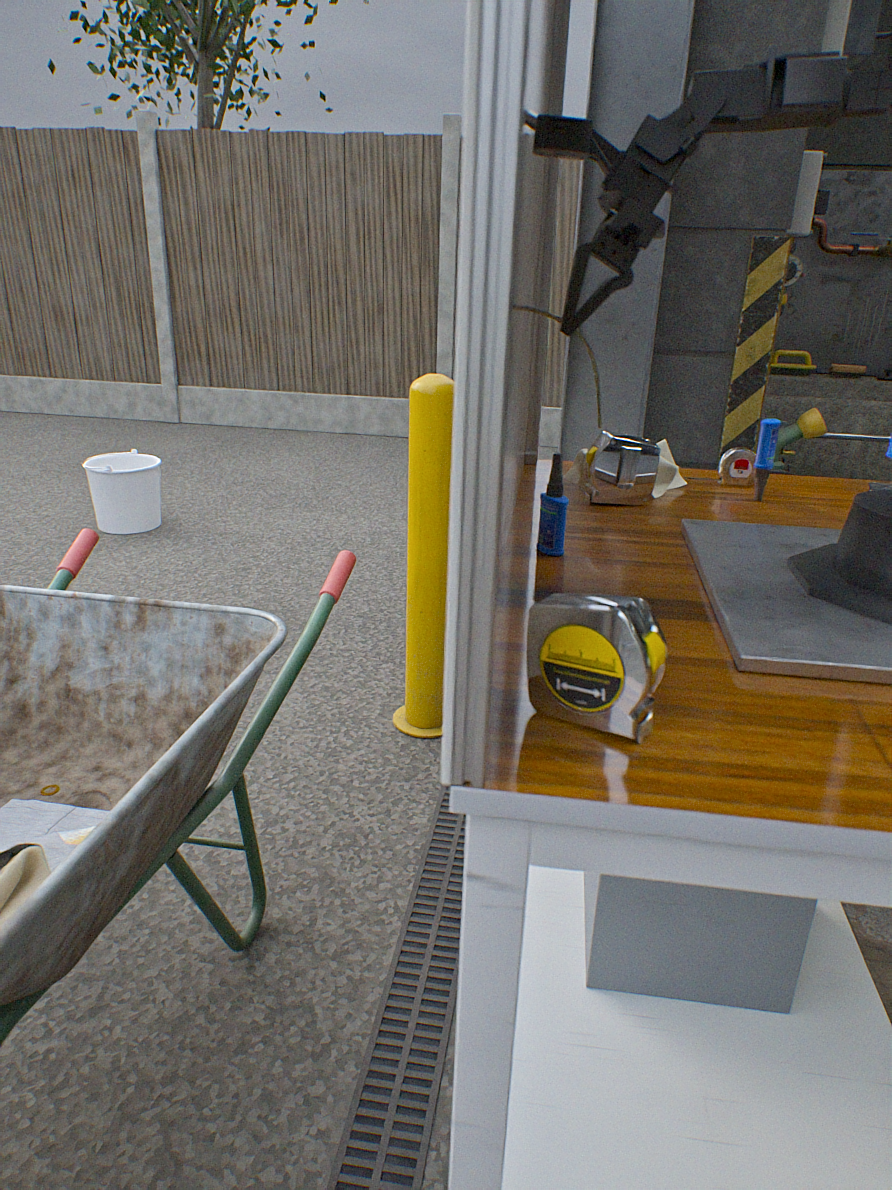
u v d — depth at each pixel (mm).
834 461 2059
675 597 815
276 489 4311
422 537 1981
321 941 1512
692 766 544
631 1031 1081
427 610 2049
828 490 1222
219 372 5647
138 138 5140
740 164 1369
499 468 438
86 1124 1185
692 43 1319
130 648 1407
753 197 1384
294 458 4955
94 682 1418
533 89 774
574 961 1185
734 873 523
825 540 953
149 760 1406
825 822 494
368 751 2088
